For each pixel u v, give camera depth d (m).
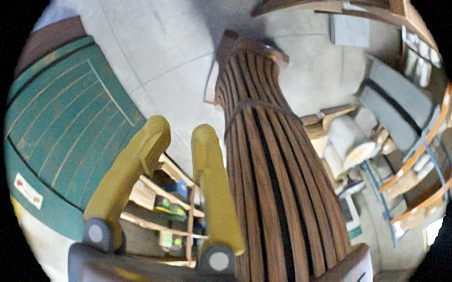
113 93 0.770
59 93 0.306
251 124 0.316
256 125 0.322
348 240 0.149
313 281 0.089
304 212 0.174
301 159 0.265
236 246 0.056
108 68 0.698
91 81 0.556
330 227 0.169
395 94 0.458
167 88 0.966
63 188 0.295
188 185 2.036
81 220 0.335
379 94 0.657
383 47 0.517
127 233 0.928
